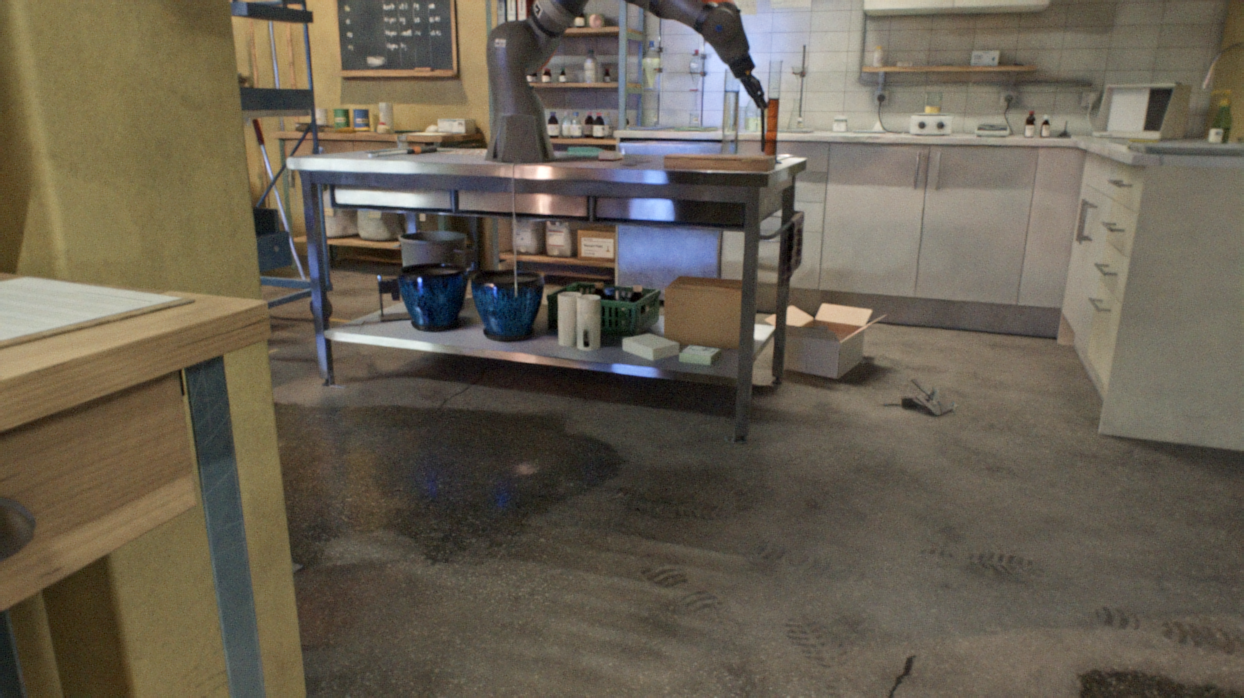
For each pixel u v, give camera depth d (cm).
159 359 64.2
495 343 305.2
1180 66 399.5
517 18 476.2
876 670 165.6
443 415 297.8
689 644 173.1
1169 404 275.6
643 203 269.0
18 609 103.4
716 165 257.1
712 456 264.9
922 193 400.2
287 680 131.4
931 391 325.9
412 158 300.4
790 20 452.8
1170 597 190.7
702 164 258.5
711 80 474.9
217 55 106.6
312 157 302.2
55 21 87.0
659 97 461.1
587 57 474.7
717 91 475.3
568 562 203.6
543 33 273.1
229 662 78.4
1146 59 403.4
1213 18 390.6
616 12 483.2
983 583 195.8
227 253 111.4
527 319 304.2
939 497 238.3
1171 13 395.5
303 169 304.9
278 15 352.6
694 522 223.3
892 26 436.8
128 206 97.0
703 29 252.5
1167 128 368.4
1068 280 379.9
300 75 565.4
